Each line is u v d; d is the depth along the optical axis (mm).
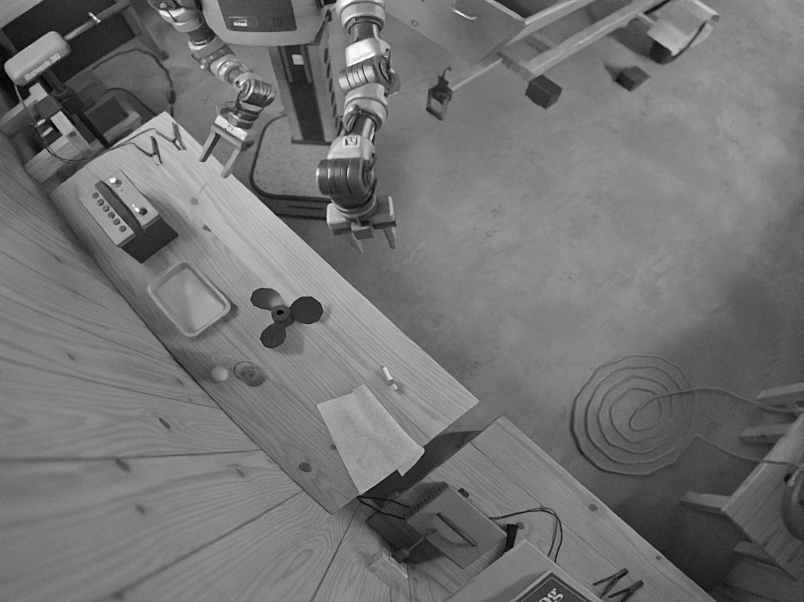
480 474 1540
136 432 683
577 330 2246
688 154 2525
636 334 2241
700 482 2039
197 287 1393
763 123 2612
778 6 2976
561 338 2235
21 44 2217
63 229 1353
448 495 1363
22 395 476
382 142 2510
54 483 397
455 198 2424
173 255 1423
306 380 1327
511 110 2577
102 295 1183
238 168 2466
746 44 2812
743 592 1690
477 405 2150
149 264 1415
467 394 1320
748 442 2058
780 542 1546
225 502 734
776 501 1598
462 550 1316
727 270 2335
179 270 1404
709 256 2355
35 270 849
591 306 2278
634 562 1445
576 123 2562
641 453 2074
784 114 2642
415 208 2407
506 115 2567
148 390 902
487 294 2291
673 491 2030
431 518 1344
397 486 2049
